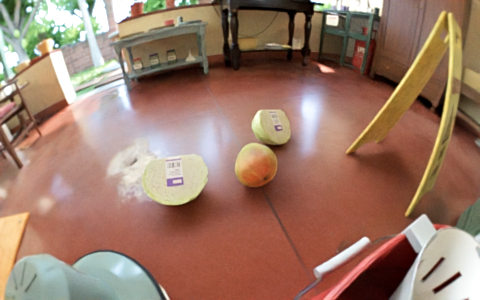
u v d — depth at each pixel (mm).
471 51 576
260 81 1349
